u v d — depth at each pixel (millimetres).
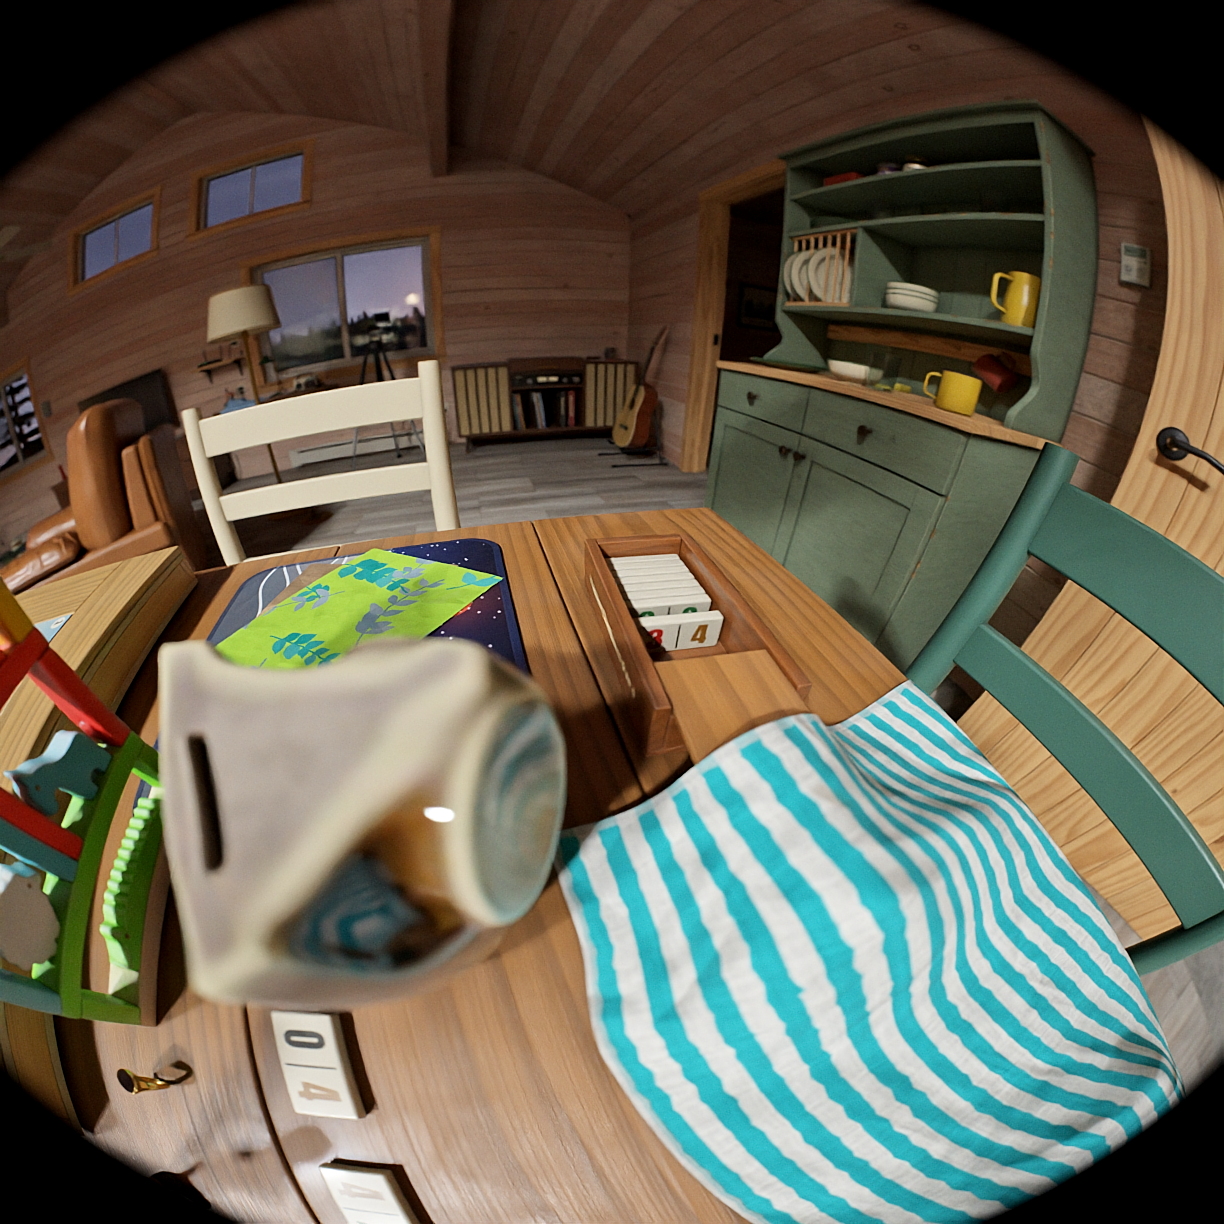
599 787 180
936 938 88
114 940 70
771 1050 78
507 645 252
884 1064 70
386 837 56
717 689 179
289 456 3065
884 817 120
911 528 830
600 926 126
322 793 57
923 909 89
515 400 2959
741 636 226
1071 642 622
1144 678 485
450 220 2084
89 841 81
